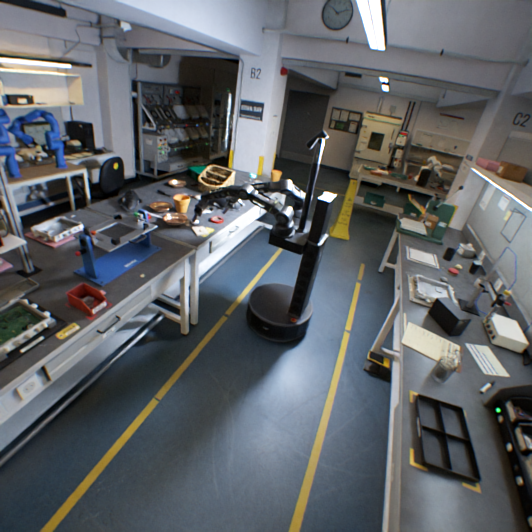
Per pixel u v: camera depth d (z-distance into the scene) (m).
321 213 1.968
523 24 2.361
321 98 8.086
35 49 3.404
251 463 1.605
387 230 5.115
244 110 3.683
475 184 3.001
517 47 2.451
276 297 2.630
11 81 3.260
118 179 3.708
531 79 2.192
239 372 2.167
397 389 1.968
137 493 1.387
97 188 3.820
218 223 2.426
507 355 1.462
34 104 3.455
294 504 1.443
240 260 3.571
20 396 1.067
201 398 1.933
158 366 2.105
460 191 3.104
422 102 7.129
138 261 1.776
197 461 1.574
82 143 4.115
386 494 1.372
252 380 2.120
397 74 3.064
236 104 3.691
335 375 2.249
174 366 2.128
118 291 1.523
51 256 1.704
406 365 1.332
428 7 2.590
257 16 2.915
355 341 2.610
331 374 2.254
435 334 1.547
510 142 2.540
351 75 7.504
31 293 1.401
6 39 3.082
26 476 1.355
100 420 1.685
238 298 2.937
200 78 6.735
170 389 1.956
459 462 0.942
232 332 2.522
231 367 2.198
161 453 1.581
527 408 1.065
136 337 2.109
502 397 1.110
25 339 1.119
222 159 8.134
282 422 1.857
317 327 2.715
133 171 5.495
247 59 3.381
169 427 1.723
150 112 5.142
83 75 4.127
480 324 1.679
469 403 1.172
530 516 0.765
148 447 1.598
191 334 2.433
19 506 1.243
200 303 2.793
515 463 0.901
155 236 2.098
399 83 7.149
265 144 3.824
